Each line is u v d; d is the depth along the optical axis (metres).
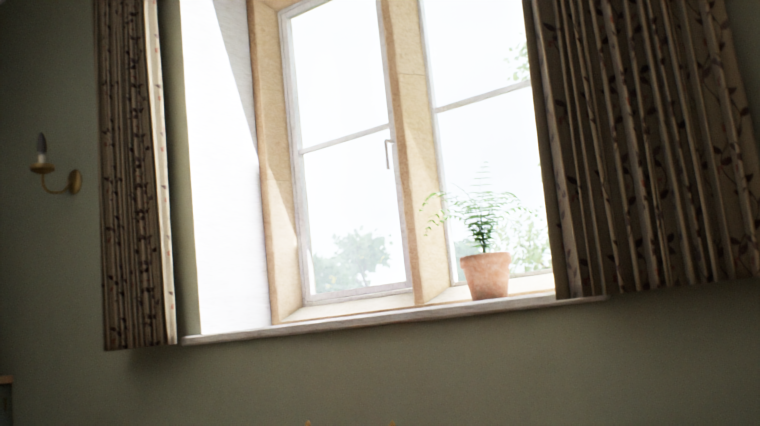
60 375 2.639
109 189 2.308
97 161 2.583
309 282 2.467
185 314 2.244
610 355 1.459
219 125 2.404
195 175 2.283
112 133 2.316
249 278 2.392
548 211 1.462
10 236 2.920
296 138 2.546
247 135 2.503
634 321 1.435
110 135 2.313
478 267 1.772
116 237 2.257
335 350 1.881
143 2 2.259
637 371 1.426
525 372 1.566
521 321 1.579
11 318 2.875
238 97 2.500
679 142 1.288
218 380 2.136
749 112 1.256
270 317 2.438
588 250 1.372
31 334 2.777
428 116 2.208
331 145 2.460
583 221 1.381
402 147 2.165
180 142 2.312
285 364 1.982
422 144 2.179
